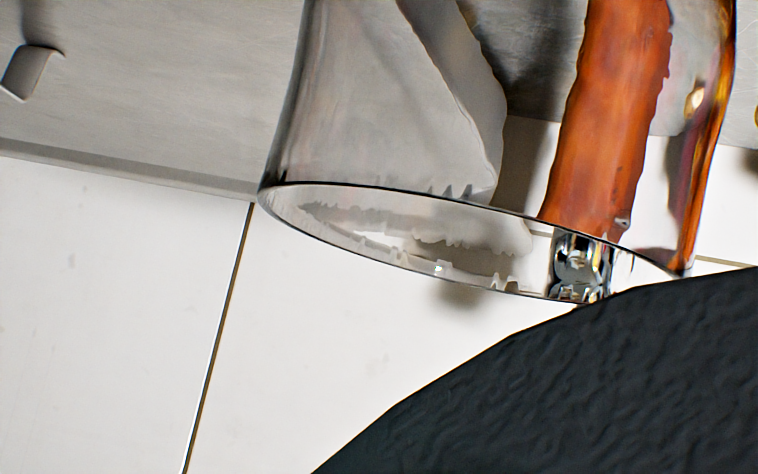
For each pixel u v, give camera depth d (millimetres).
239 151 743
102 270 882
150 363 864
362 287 847
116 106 712
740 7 621
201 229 874
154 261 876
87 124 761
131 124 740
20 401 876
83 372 871
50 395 873
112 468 856
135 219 884
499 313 828
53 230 894
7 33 635
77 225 891
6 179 907
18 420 874
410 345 834
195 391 855
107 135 775
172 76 641
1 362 883
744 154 818
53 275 888
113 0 560
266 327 854
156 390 860
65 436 866
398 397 830
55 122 773
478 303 831
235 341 856
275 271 860
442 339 831
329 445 832
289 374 845
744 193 813
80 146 815
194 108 684
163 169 832
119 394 864
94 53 634
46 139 817
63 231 892
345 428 832
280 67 593
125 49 618
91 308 878
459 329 831
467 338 829
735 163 818
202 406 853
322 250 856
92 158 843
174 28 576
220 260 868
